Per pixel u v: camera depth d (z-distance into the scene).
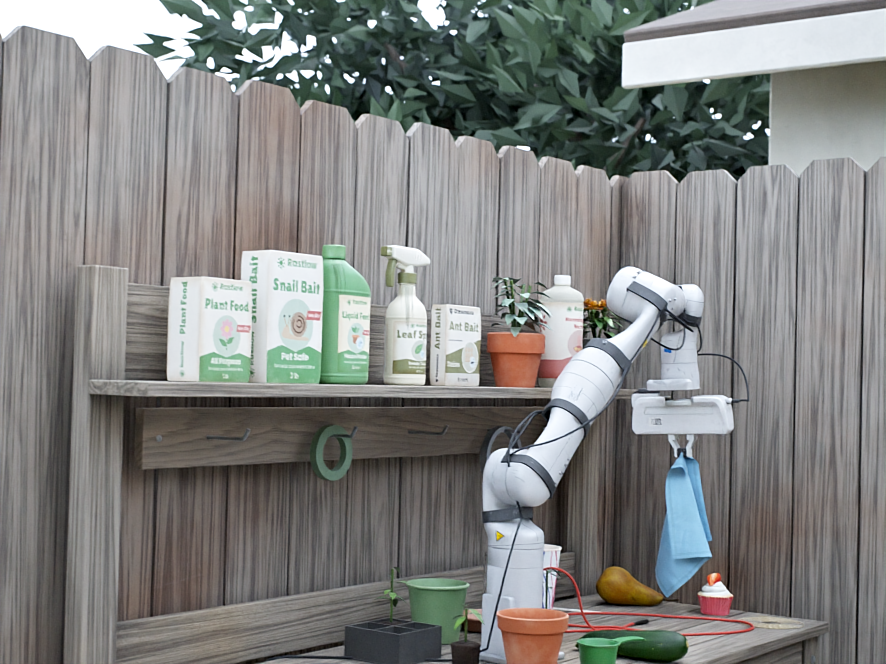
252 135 2.360
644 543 3.261
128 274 2.153
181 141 2.235
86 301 2.004
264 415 2.299
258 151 2.371
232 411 2.242
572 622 2.709
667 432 2.842
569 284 2.856
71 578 2.001
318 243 2.494
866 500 2.960
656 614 2.801
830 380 3.014
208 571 2.285
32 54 2.011
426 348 2.637
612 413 3.306
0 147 1.970
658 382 2.790
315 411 2.397
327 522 2.516
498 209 2.939
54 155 2.042
